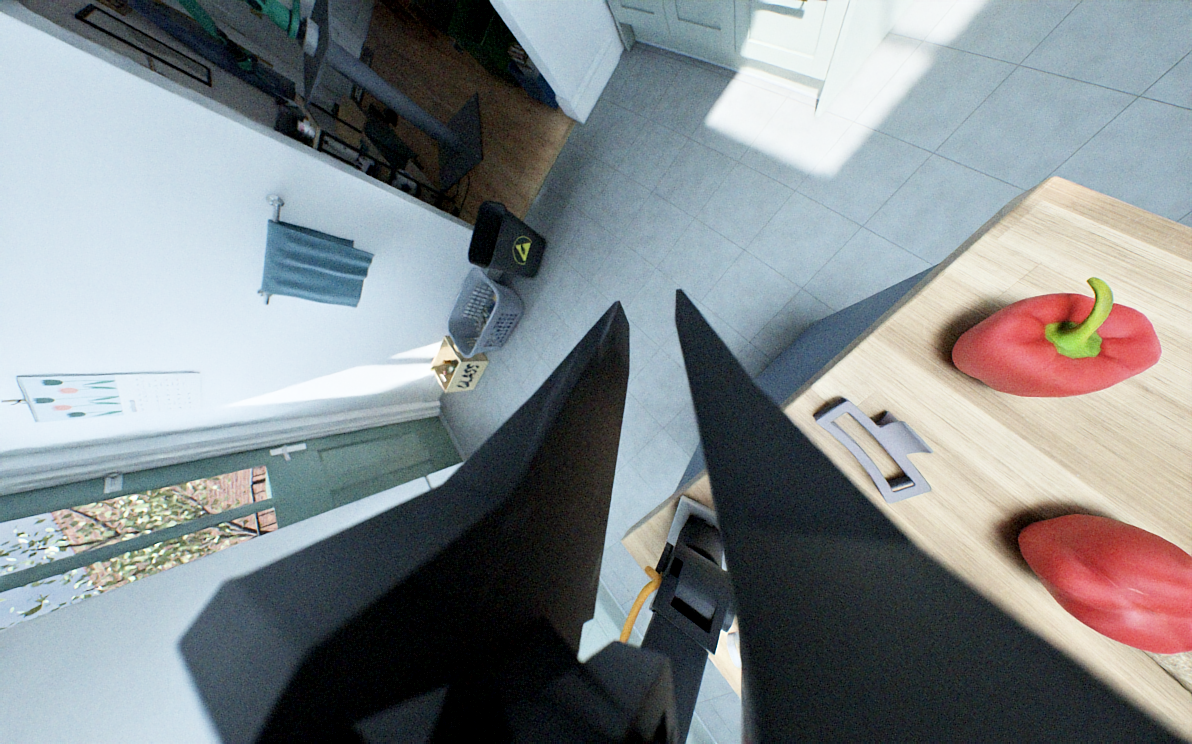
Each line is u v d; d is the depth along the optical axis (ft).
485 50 4.924
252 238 3.091
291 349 4.222
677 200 4.065
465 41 5.079
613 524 4.809
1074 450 0.639
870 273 2.943
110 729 1.448
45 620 1.548
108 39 4.170
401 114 5.737
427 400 7.406
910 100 2.699
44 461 2.945
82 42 1.868
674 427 4.197
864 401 0.867
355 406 5.901
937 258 2.653
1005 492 0.704
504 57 5.188
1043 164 2.257
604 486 0.207
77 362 2.746
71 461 3.085
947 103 2.558
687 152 3.959
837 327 1.872
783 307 3.407
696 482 1.171
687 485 1.247
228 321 3.441
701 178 3.871
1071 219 0.632
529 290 5.718
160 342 3.110
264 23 8.884
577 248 5.051
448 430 7.512
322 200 3.303
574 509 0.168
